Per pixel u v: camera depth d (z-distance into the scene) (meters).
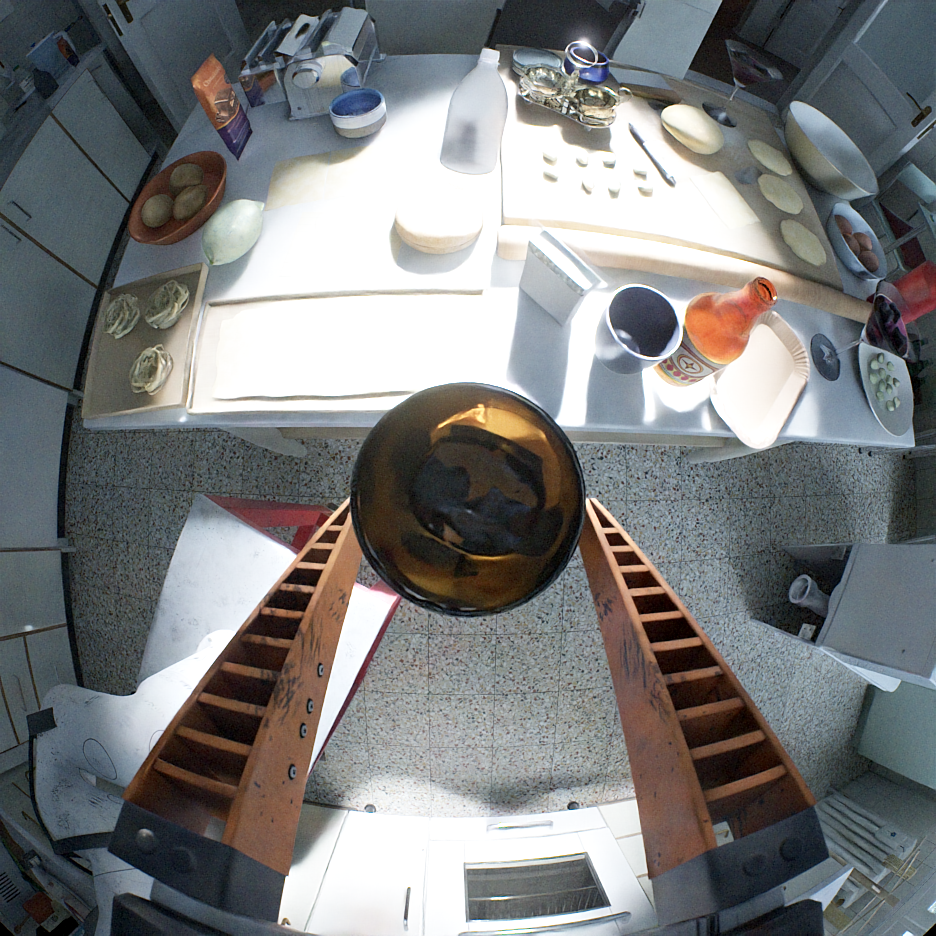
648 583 0.103
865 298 0.536
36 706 0.776
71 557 1.218
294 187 0.509
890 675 0.646
